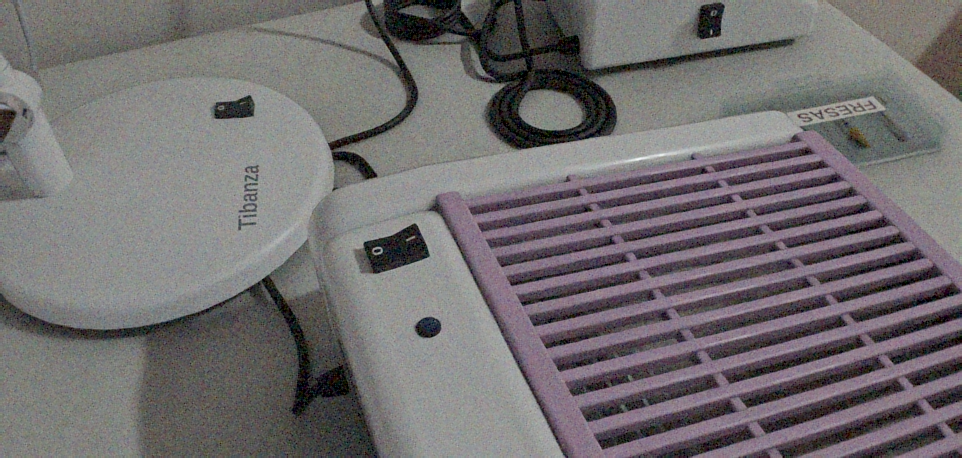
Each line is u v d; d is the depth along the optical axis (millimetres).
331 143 468
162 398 353
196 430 341
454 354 253
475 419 236
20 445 339
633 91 498
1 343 378
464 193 311
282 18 579
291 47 550
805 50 522
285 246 392
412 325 261
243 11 594
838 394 251
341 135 480
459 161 322
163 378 360
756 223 308
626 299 278
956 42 897
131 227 392
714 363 256
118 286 371
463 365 250
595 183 319
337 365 361
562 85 499
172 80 484
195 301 372
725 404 249
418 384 245
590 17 479
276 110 456
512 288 273
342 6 587
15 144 388
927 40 877
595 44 490
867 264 299
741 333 266
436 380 246
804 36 533
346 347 269
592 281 281
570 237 294
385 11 555
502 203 308
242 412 346
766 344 299
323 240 304
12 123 374
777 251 297
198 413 347
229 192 406
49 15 549
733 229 305
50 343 377
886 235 309
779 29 511
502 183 316
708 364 255
